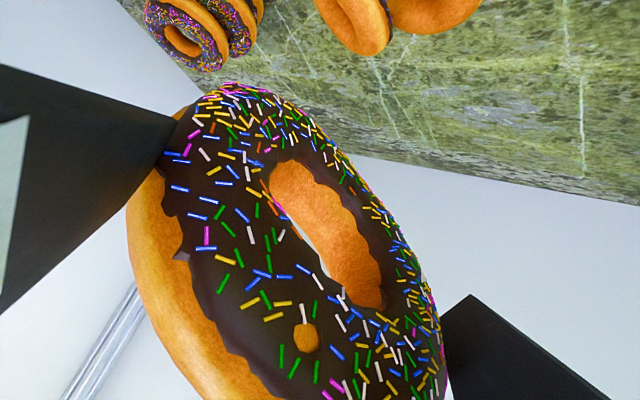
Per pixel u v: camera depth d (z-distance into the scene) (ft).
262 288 0.207
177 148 0.242
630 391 1.186
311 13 1.370
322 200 0.413
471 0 0.911
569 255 1.439
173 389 2.080
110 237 2.301
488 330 0.255
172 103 2.384
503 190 1.681
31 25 1.758
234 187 0.238
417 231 1.795
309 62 1.639
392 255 0.390
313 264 0.244
